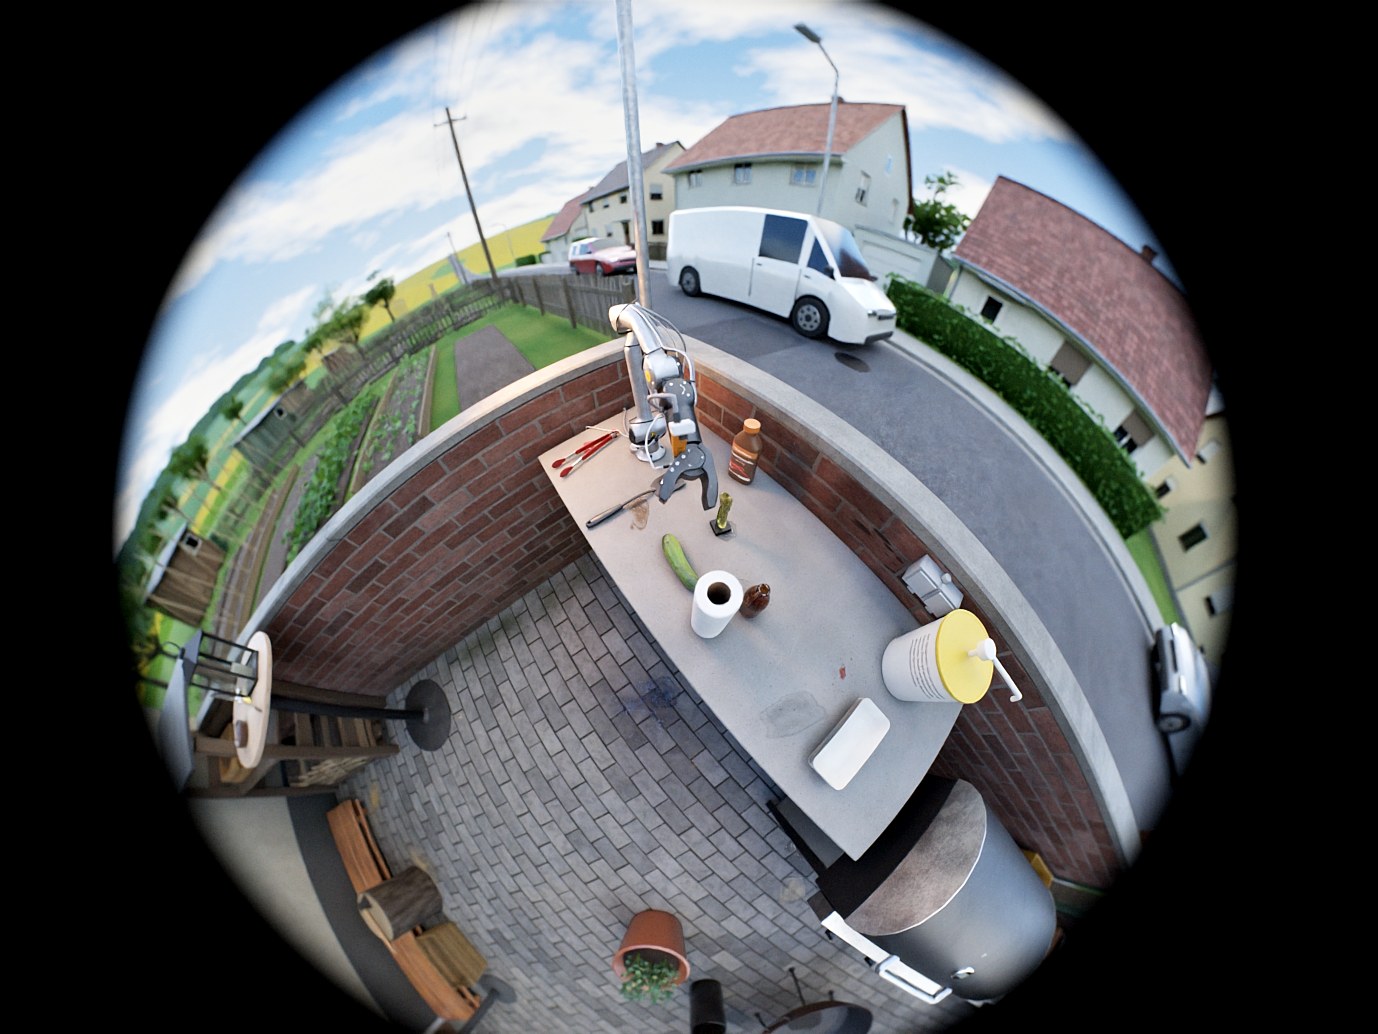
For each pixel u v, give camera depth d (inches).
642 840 33.84
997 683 15.11
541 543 53.19
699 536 29.65
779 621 24.67
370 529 24.69
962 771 21.50
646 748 44.20
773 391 27.60
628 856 31.76
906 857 10.04
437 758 38.46
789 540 29.09
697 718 47.22
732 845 32.77
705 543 29.20
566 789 39.02
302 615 19.15
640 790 39.68
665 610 25.65
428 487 28.87
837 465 24.47
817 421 24.87
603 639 55.74
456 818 31.35
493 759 40.72
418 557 33.70
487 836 30.52
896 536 22.05
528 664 52.49
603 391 38.42
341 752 21.80
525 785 38.54
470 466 31.92
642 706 48.51
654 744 44.63
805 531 29.62
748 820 35.53
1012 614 13.28
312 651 22.27
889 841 13.20
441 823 29.70
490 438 31.46
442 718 43.28
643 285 27.29
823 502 28.76
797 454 28.20
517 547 49.01
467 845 28.11
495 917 18.16
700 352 32.93
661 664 52.98
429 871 20.95
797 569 27.32
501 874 25.69
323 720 24.62
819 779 16.77
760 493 32.46
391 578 31.30
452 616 47.26
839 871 13.68
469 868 24.71
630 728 46.28
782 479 32.65
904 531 20.97
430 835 27.02
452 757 39.31
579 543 61.80
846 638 23.28
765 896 25.22
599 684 50.86
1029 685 11.41
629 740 45.01
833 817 14.58
